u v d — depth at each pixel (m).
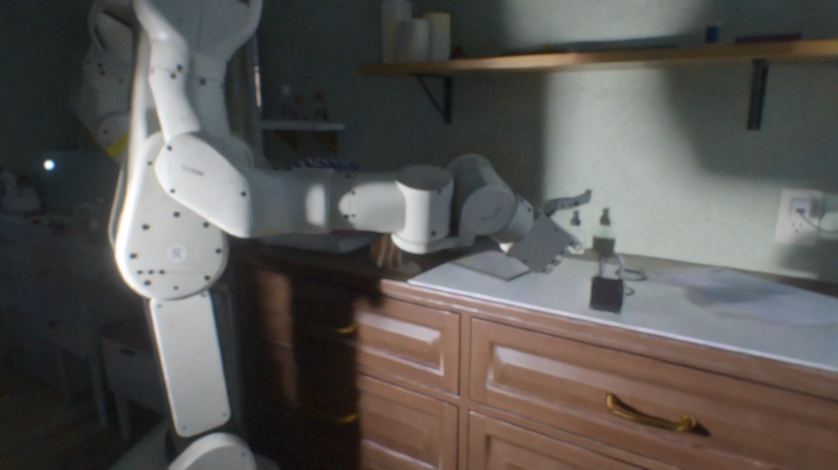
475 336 1.005
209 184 0.653
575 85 1.293
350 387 1.227
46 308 2.060
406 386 1.125
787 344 0.774
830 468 0.732
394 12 1.366
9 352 2.514
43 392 2.336
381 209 0.693
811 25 1.031
